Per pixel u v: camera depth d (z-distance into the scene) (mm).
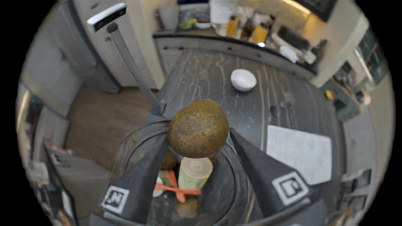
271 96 538
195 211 237
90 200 437
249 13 647
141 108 1399
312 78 685
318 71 593
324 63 500
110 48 766
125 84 1408
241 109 494
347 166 907
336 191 250
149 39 668
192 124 107
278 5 551
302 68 659
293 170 52
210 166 255
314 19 419
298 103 534
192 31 675
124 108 1388
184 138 107
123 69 1098
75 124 1188
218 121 116
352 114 1090
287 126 465
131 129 1262
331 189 273
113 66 1043
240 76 545
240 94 530
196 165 250
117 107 1390
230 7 668
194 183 229
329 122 489
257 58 752
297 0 291
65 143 975
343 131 1346
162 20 618
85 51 600
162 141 114
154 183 74
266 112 493
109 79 1175
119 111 1363
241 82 551
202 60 631
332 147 405
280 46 689
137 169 69
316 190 300
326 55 452
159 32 672
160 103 477
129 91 1521
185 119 112
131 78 1253
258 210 300
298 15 539
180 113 122
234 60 648
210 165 258
